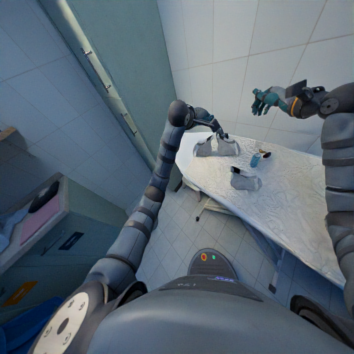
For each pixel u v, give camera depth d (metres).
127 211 1.653
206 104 0.772
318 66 0.369
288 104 0.288
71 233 0.798
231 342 0.067
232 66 0.534
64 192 0.810
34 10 0.620
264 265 0.901
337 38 0.319
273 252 0.929
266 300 0.109
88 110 0.946
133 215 0.259
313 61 0.369
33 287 0.743
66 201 0.758
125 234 0.220
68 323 0.121
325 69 0.363
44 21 0.653
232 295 0.101
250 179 0.381
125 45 0.559
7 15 0.573
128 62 0.595
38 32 0.652
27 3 0.599
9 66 0.625
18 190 0.819
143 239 0.230
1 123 0.671
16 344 0.456
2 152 0.710
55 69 0.744
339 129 0.210
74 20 0.436
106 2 0.462
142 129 0.806
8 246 0.639
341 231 0.196
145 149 1.038
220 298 0.090
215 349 0.067
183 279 0.174
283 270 0.855
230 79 0.574
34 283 0.735
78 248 0.882
